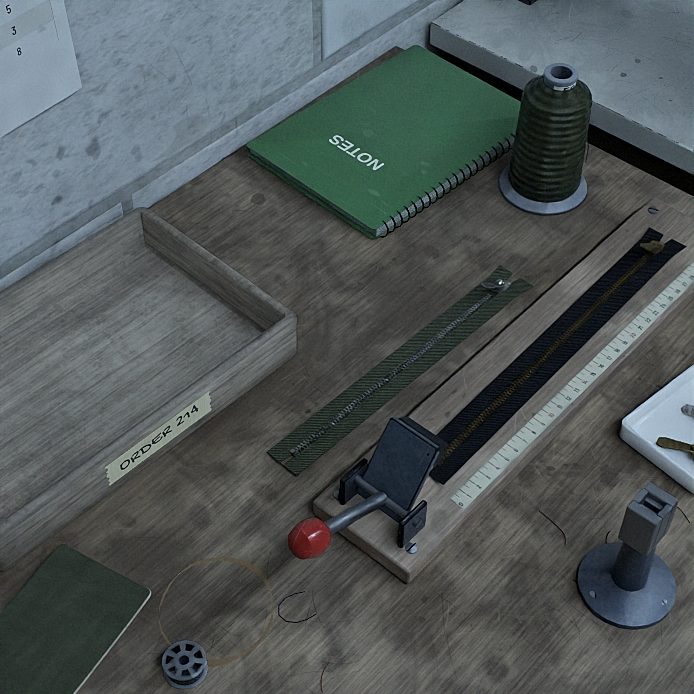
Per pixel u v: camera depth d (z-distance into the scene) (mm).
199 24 954
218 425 856
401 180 1014
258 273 957
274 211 1005
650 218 982
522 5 1211
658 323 906
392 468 771
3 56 816
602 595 758
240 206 1009
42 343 895
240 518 804
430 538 778
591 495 819
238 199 1015
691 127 1084
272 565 780
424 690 724
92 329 905
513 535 797
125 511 807
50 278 908
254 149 1040
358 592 768
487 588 770
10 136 864
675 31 1183
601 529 801
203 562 781
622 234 969
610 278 934
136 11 896
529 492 820
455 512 792
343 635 748
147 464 828
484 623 754
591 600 759
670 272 941
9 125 850
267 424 857
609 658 739
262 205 1010
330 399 872
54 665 729
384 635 748
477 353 903
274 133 1055
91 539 792
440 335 911
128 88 930
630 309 914
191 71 974
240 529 798
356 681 728
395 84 1103
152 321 911
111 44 893
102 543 790
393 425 769
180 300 925
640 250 955
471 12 1202
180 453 839
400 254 973
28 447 832
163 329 905
